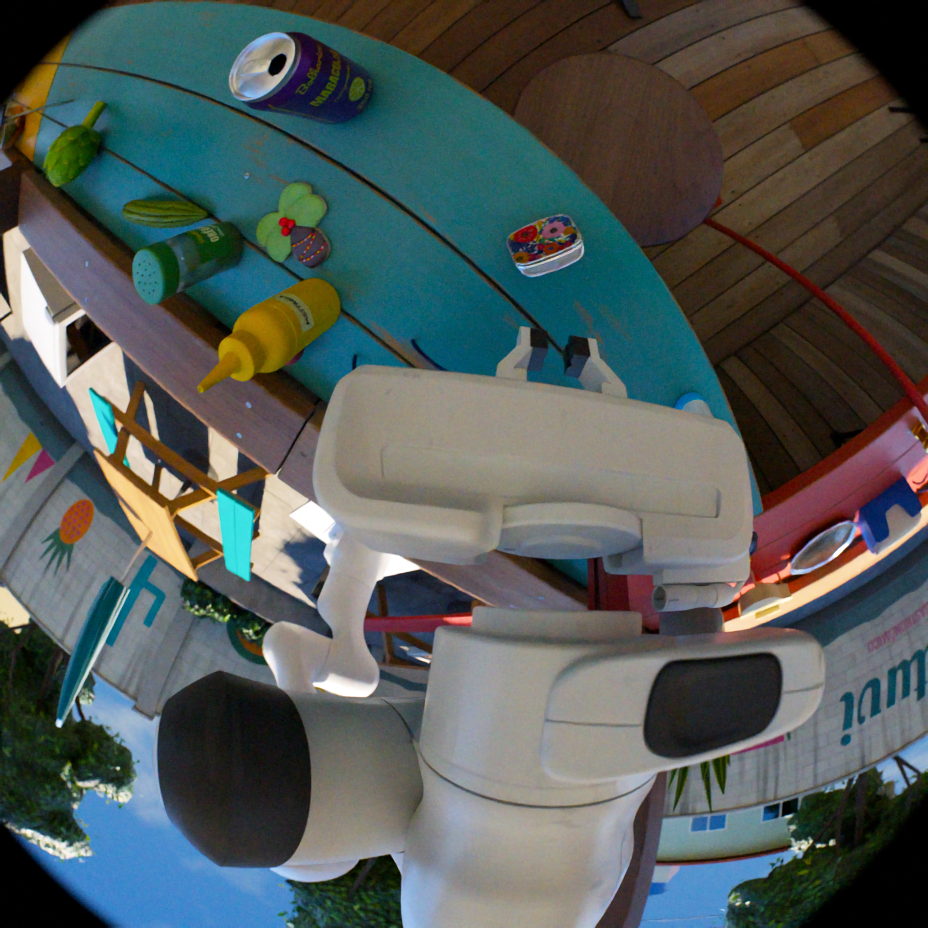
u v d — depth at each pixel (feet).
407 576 9.466
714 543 0.341
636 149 0.884
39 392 8.010
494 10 1.095
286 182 0.727
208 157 0.618
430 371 0.447
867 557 1.125
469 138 0.610
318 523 2.689
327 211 0.803
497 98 2.025
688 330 0.857
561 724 0.190
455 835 0.178
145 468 9.094
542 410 0.419
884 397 1.246
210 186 0.707
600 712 0.184
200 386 0.614
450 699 0.255
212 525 10.624
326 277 0.969
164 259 0.590
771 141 1.261
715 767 0.893
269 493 7.861
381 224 0.826
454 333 1.055
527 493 0.379
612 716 0.178
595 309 0.901
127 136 0.420
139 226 0.779
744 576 0.361
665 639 0.244
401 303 1.008
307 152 0.655
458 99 0.524
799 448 2.095
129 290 0.861
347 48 0.385
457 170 0.685
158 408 6.472
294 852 0.168
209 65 0.312
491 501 0.363
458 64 1.753
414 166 0.688
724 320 3.145
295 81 0.295
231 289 1.022
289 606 13.881
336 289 0.998
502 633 0.294
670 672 0.170
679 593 0.353
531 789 0.174
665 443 0.404
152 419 6.860
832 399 1.865
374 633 15.257
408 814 0.277
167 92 0.337
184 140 0.539
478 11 1.127
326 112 0.465
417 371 0.446
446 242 0.857
